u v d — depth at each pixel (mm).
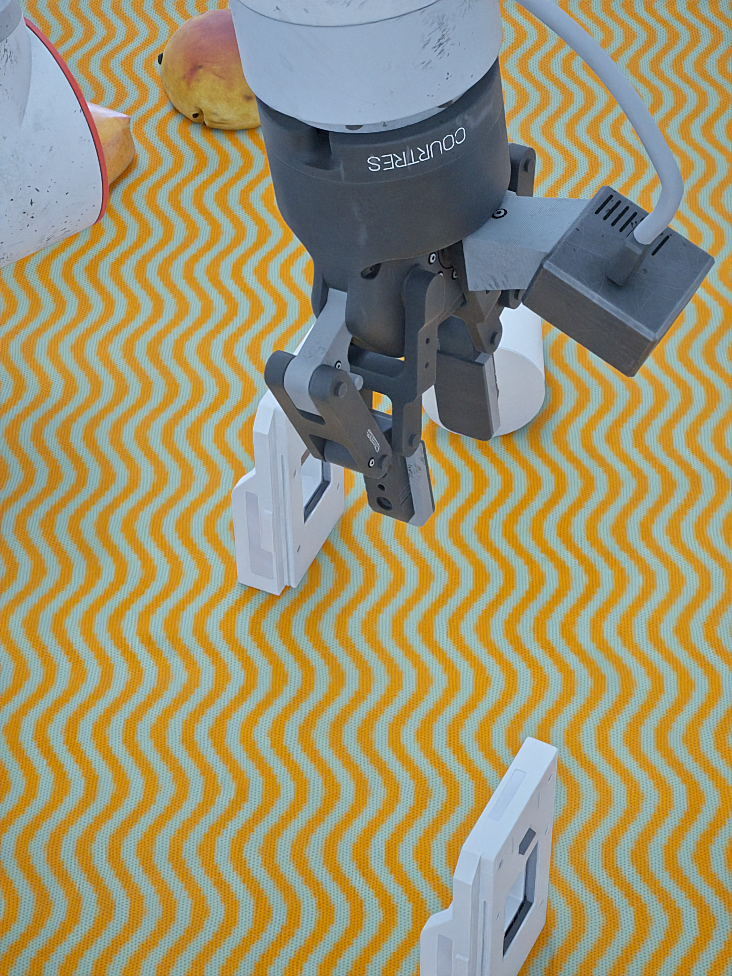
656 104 1504
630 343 696
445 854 1095
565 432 1292
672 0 1586
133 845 1101
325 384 717
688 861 1090
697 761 1131
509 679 1169
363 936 1064
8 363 1340
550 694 1162
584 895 1077
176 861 1094
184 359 1340
